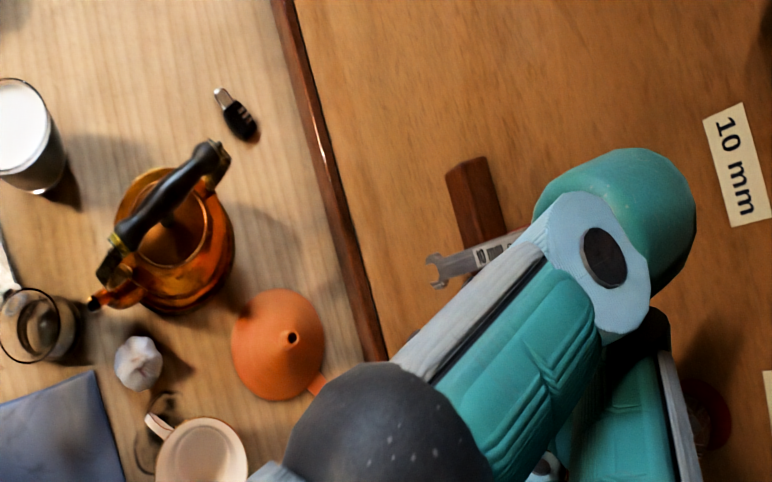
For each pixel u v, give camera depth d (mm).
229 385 523
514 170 260
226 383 522
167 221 396
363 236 499
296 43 555
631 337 69
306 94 553
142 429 481
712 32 146
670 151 173
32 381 443
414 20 314
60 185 478
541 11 215
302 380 536
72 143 488
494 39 249
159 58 538
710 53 149
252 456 522
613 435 51
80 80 499
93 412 452
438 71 304
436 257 301
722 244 161
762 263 148
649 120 178
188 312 511
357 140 453
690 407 174
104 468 449
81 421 446
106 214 494
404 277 428
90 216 487
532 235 55
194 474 485
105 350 477
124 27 525
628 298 52
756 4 129
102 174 497
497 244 250
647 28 169
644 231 55
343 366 578
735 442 171
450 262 289
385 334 508
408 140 362
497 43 248
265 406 535
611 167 61
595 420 57
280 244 567
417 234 385
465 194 272
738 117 145
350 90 440
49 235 468
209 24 567
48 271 463
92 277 480
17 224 456
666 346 67
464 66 278
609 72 190
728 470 175
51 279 463
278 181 577
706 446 172
